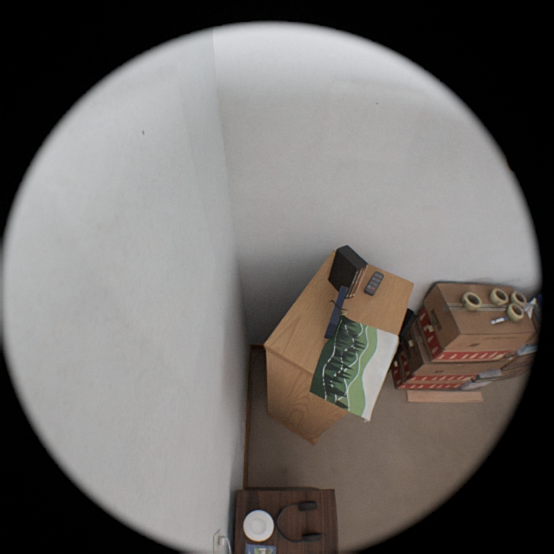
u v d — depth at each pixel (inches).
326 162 35.88
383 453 63.88
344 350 34.18
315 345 34.72
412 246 48.67
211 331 28.10
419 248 49.04
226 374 37.83
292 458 63.86
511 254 49.12
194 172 21.07
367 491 57.80
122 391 10.54
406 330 53.58
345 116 30.62
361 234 46.60
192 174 20.53
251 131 32.47
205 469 24.01
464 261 51.60
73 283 7.72
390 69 25.32
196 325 22.33
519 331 45.78
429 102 27.95
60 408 6.79
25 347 5.65
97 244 8.96
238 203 41.57
